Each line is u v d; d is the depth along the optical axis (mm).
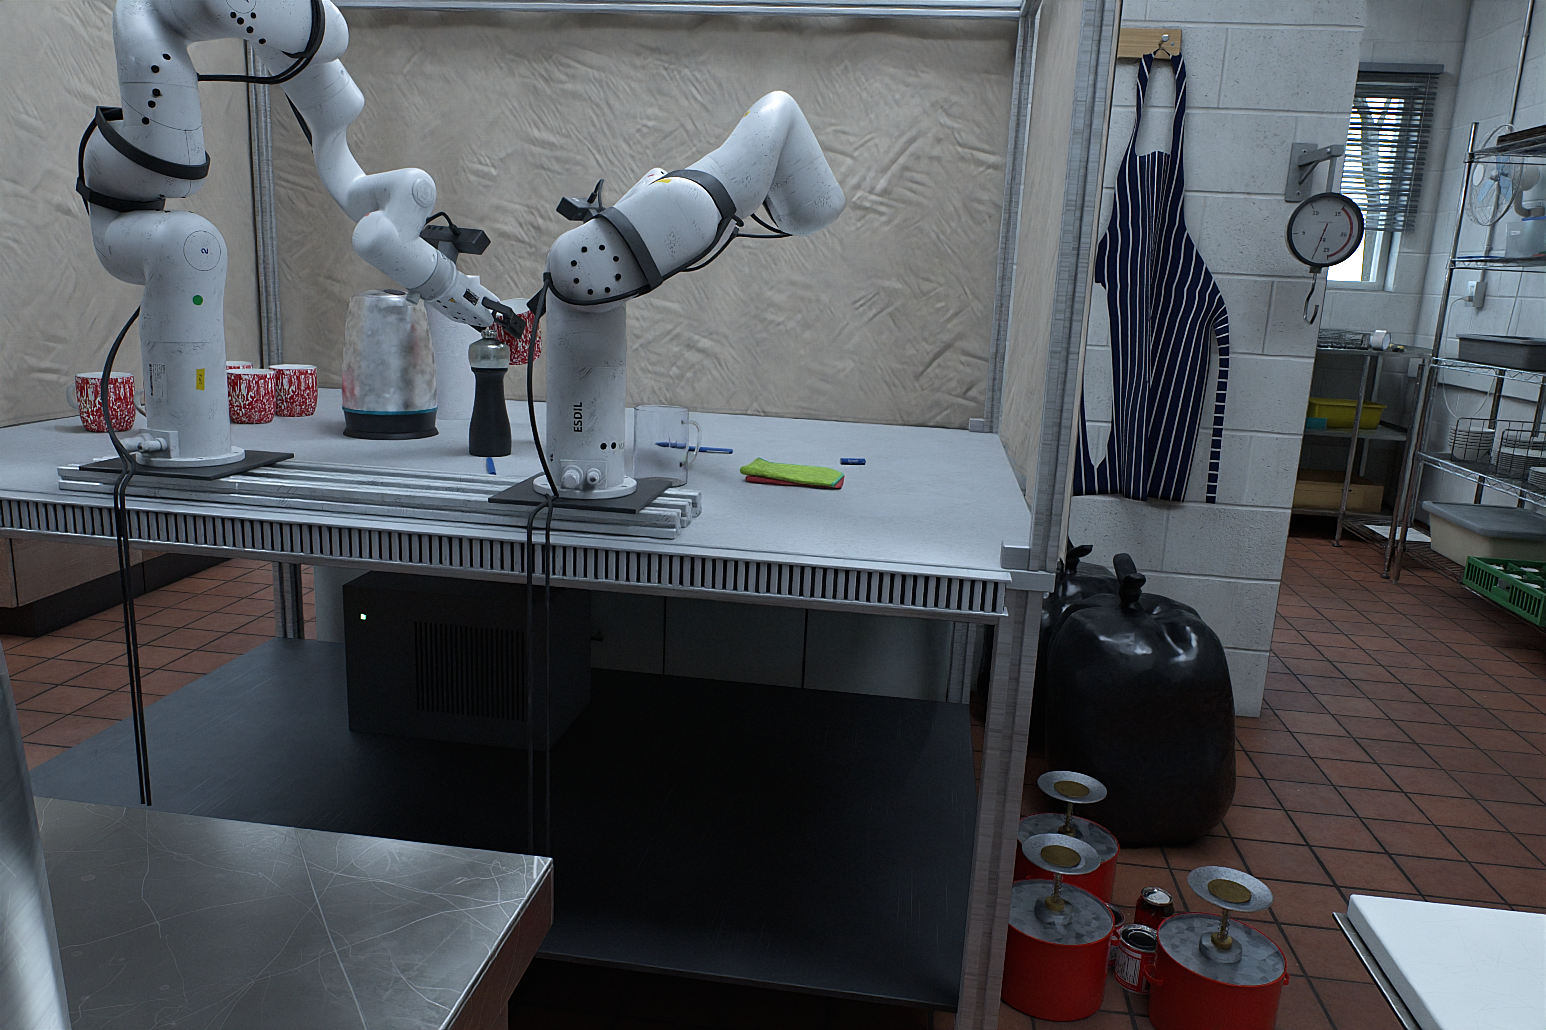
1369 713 3060
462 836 1732
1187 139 2708
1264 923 2010
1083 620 2239
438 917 406
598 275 1171
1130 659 2149
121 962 371
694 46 2230
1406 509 4409
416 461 1660
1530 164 4101
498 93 2309
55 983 265
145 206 1369
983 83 2173
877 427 2280
